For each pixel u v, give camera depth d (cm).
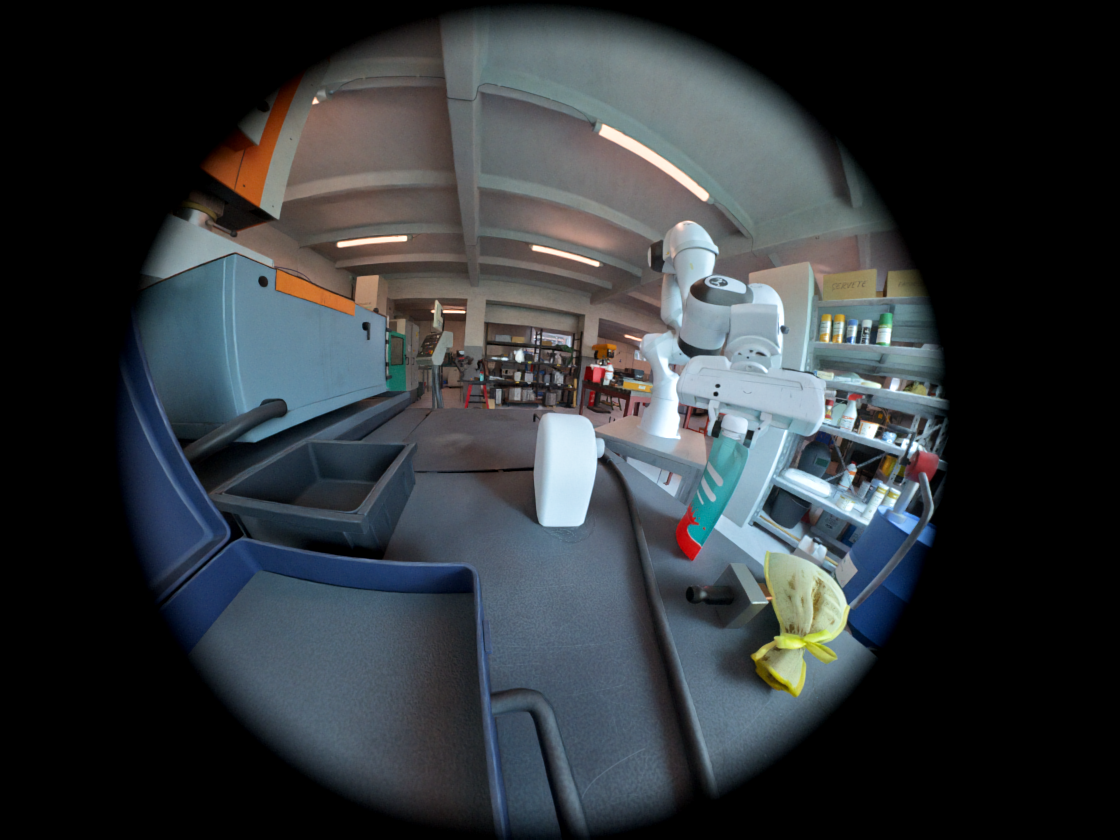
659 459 53.8
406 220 176.8
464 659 9.0
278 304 21.8
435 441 53.3
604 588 17.5
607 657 10.6
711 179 77.7
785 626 7.1
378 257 253.4
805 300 56.3
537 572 19.7
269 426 23.6
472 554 21.3
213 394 14.8
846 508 43.1
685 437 68.5
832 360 62.1
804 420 11.9
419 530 23.4
